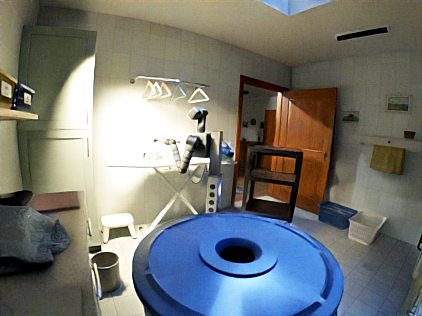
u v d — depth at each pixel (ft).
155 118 7.765
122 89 6.899
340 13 4.995
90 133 5.239
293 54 9.241
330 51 8.072
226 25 7.004
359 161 8.505
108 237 6.978
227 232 2.550
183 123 8.418
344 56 8.291
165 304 1.404
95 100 6.501
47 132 4.638
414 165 6.427
